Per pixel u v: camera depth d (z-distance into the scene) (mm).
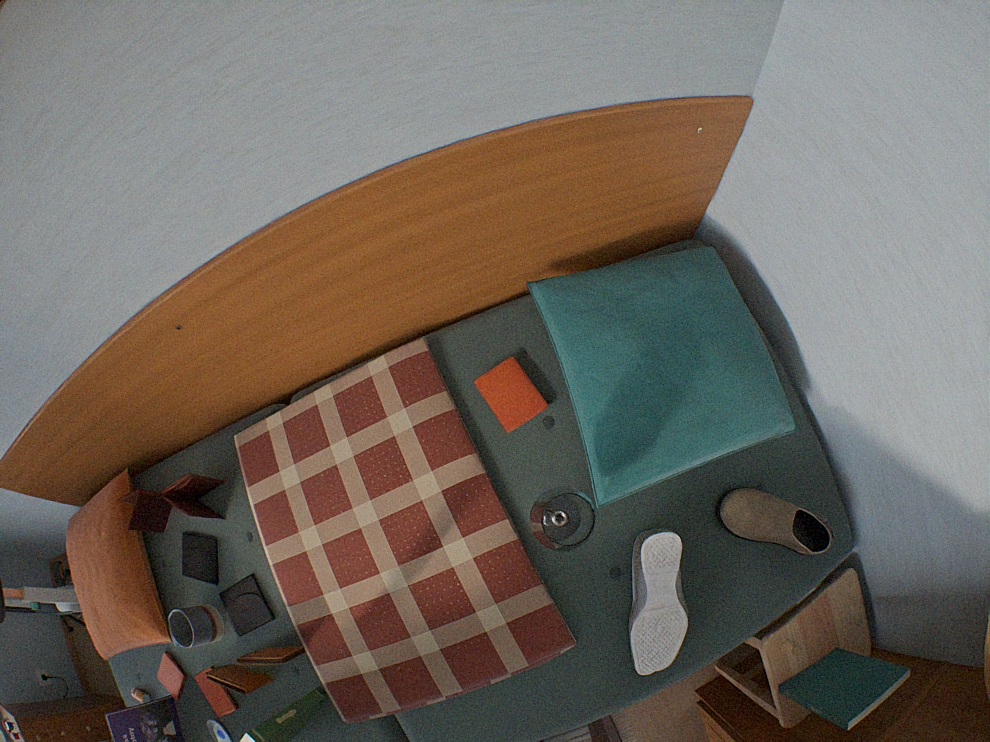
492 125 418
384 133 374
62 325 313
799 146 423
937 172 204
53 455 469
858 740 258
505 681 530
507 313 741
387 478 642
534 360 706
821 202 439
